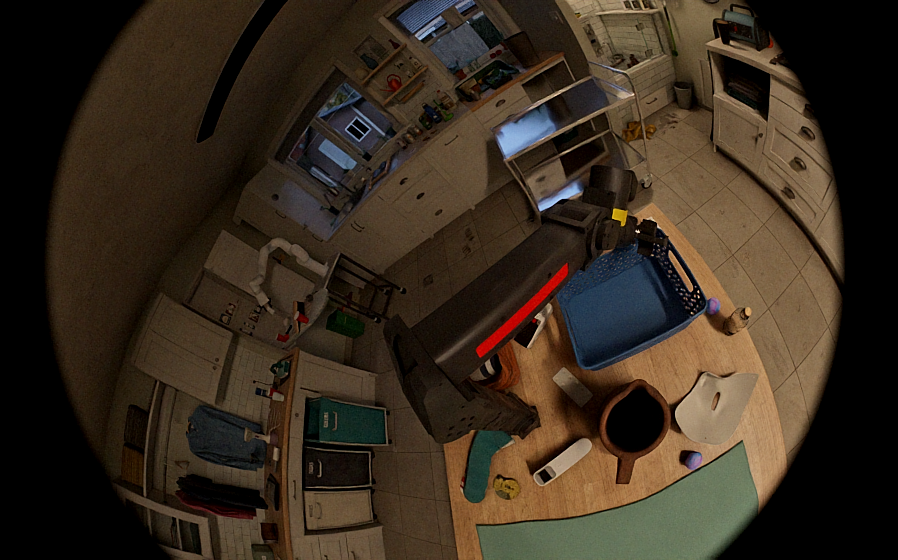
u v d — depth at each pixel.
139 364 0.582
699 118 0.978
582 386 0.403
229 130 1.244
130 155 0.314
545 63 1.339
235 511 0.535
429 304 2.232
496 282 0.200
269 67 1.079
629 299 0.414
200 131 0.794
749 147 0.470
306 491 1.012
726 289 0.648
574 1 1.123
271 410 1.492
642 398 0.297
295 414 1.315
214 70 0.559
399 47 1.468
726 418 0.144
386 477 1.465
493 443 0.440
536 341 0.532
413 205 2.374
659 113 1.324
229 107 0.998
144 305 0.881
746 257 0.576
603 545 0.153
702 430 0.170
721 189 0.785
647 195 1.234
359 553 0.815
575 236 0.207
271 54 0.948
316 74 1.641
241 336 1.672
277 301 2.080
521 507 0.316
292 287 2.219
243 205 1.993
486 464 0.417
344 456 1.432
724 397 0.170
